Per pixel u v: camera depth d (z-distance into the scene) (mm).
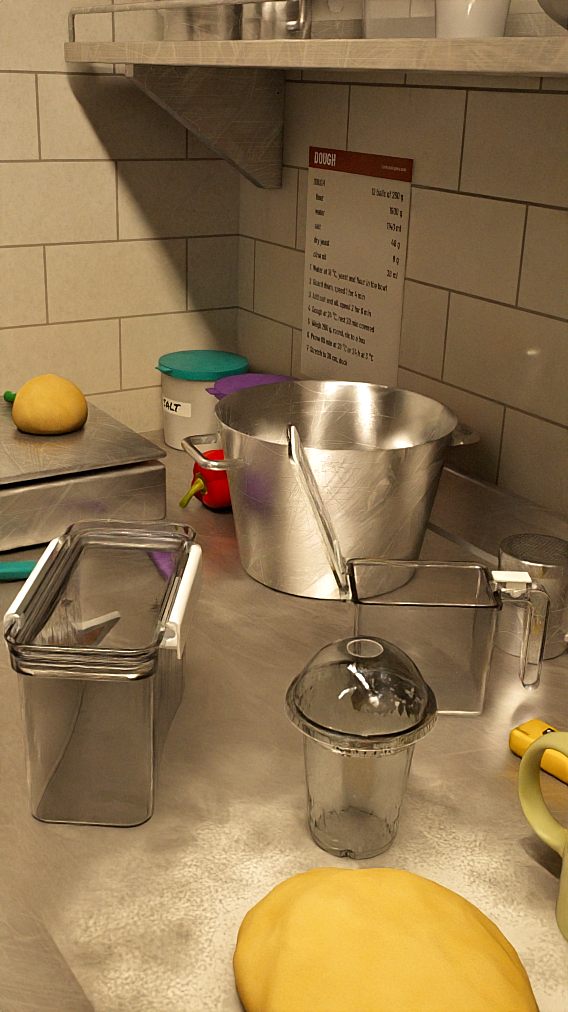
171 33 1239
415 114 1212
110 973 637
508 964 593
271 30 1093
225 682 946
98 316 1501
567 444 1103
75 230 1443
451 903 619
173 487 1385
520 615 988
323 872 643
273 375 1456
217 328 1608
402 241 1267
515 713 914
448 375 1240
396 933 587
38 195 1402
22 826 758
